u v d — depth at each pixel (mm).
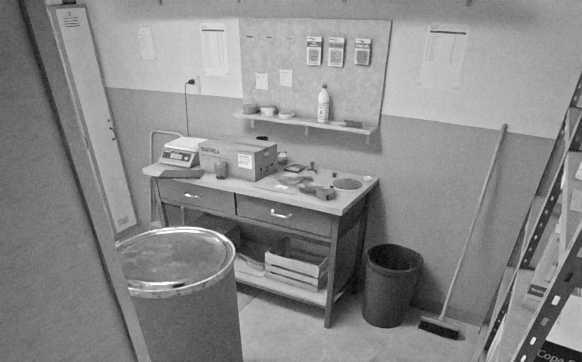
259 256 3144
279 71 2433
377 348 2658
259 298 3085
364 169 2569
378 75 2185
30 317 632
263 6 2262
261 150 2418
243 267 3020
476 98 2039
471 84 2013
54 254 632
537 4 1700
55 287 653
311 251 2946
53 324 674
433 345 2680
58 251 636
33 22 512
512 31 1802
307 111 2502
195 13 2472
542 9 1702
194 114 2933
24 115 519
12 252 571
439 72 2049
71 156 632
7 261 569
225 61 2573
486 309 2726
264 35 2344
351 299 3074
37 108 530
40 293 633
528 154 2073
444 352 2628
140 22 2686
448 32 1925
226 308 1785
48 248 619
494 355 1564
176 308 1612
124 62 2946
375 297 2662
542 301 753
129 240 1862
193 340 1746
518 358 831
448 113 2146
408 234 2687
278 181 2480
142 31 2719
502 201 2277
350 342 2703
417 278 2851
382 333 2773
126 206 3751
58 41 2703
